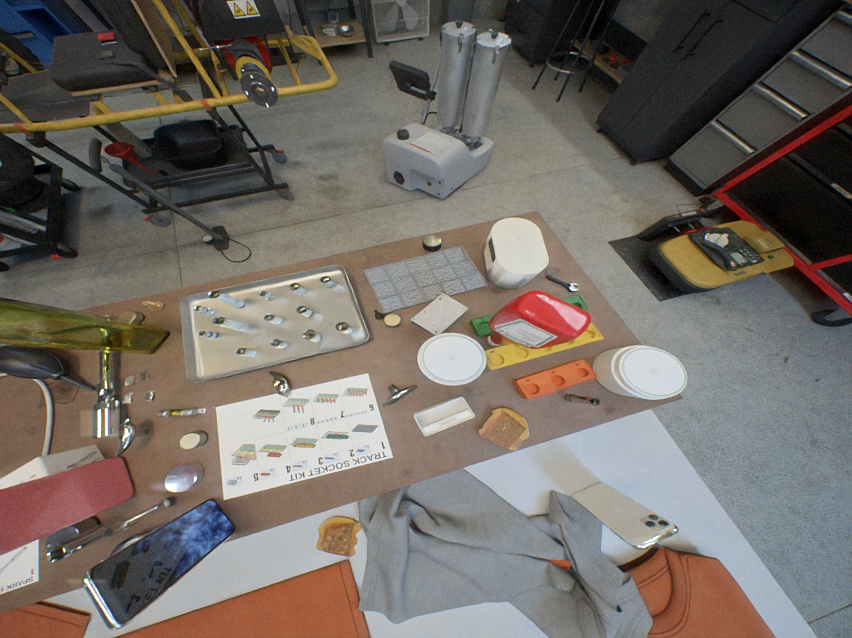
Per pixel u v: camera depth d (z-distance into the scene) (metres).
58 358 0.409
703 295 1.455
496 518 0.427
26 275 1.486
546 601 0.387
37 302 1.425
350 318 0.458
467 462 0.379
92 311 0.464
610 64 1.962
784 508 1.094
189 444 0.372
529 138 1.930
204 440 0.383
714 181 1.571
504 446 0.378
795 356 1.334
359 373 0.426
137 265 1.514
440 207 1.684
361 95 2.110
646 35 1.890
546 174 1.796
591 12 1.964
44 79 1.096
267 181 1.504
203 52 1.198
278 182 1.758
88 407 0.405
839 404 1.248
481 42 1.115
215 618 0.385
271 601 0.392
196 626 0.382
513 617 0.390
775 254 1.309
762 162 1.300
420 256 0.503
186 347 0.422
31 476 0.319
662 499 0.446
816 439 1.192
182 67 2.241
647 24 1.860
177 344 0.442
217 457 0.380
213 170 1.382
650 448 0.475
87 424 0.396
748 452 1.171
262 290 0.477
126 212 1.657
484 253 0.495
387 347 0.442
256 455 0.381
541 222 0.542
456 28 1.152
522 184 1.761
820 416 1.228
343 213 1.663
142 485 0.367
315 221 1.638
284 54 1.119
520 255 0.424
